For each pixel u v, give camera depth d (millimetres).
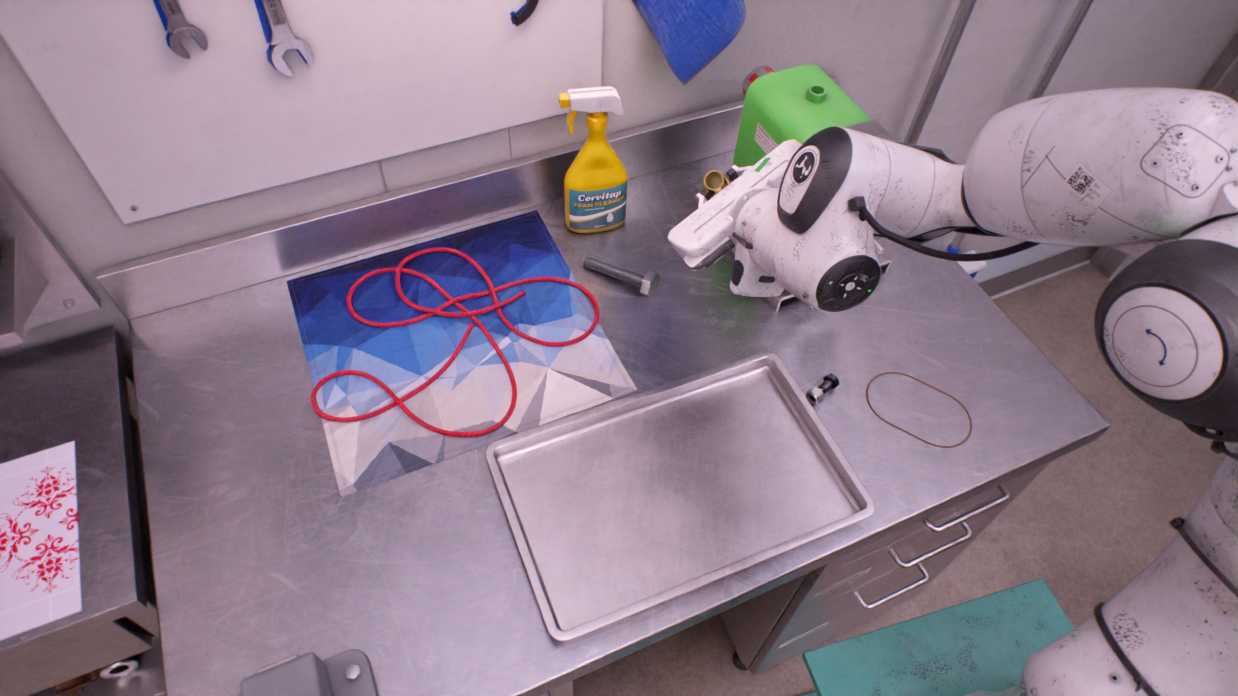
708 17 1146
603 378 1171
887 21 1440
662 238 1351
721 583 988
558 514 1034
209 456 1076
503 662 924
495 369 1176
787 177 804
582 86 1250
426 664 920
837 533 1032
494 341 1199
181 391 1139
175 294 1214
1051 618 970
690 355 1202
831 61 1458
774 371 1172
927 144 1790
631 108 1343
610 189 1280
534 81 1205
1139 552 1981
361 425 1111
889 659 936
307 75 1048
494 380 1164
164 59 957
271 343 1195
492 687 907
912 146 820
